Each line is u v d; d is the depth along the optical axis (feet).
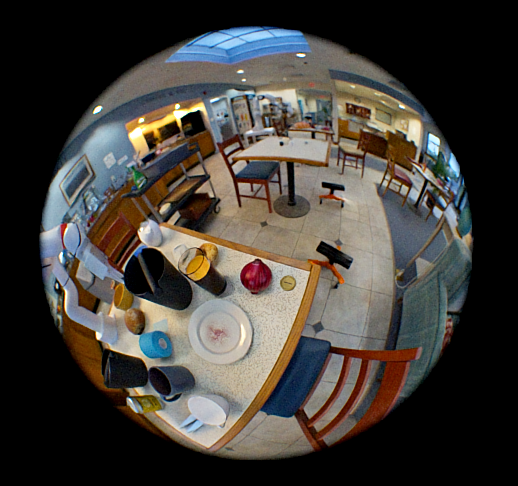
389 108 4.879
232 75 5.974
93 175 3.183
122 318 1.073
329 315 2.849
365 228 4.095
